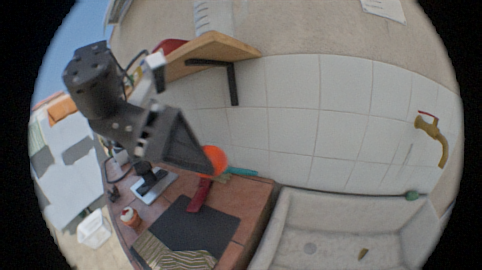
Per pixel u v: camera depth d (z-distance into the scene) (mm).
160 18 362
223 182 481
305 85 287
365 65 187
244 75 347
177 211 350
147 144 106
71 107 410
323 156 344
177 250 222
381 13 86
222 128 474
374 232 297
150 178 443
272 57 290
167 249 217
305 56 253
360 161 289
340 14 157
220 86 398
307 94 295
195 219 326
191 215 339
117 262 401
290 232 475
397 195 238
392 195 253
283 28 244
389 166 236
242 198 403
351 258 254
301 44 248
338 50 212
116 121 101
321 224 418
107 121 94
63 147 422
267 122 383
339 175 341
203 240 261
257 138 424
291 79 297
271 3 215
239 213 348
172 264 177
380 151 243
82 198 599
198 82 429
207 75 400
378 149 245
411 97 134
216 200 402
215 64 274
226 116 441
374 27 125
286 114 345
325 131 312
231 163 538
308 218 434
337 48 210
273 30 257
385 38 122
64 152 434
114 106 101
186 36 365
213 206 378
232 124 445
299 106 319
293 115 337
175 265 176
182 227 295
